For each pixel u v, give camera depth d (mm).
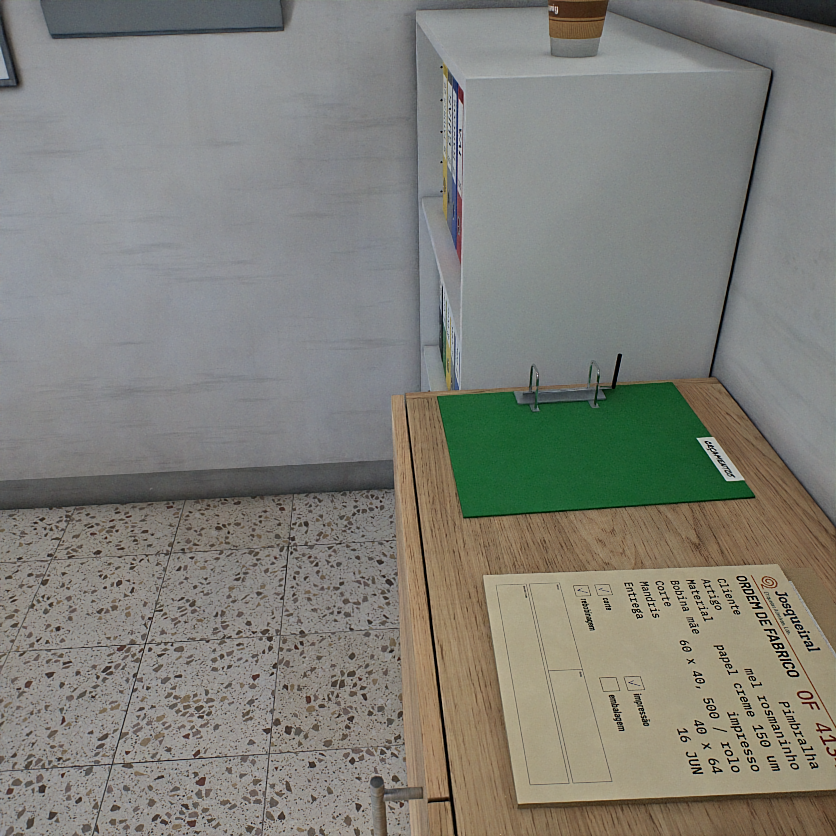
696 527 847
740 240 1031
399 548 1058
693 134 955
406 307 1934
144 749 1540
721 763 604
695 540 830
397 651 1735
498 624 728
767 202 956
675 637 710
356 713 1601
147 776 1491
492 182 970
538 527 852
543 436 995
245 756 1523
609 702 653
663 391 1082
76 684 1675
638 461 945
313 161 1733
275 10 1556
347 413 2086
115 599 1884
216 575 1947
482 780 604
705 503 881
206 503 2188
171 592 1901
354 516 2128
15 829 1407
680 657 691
